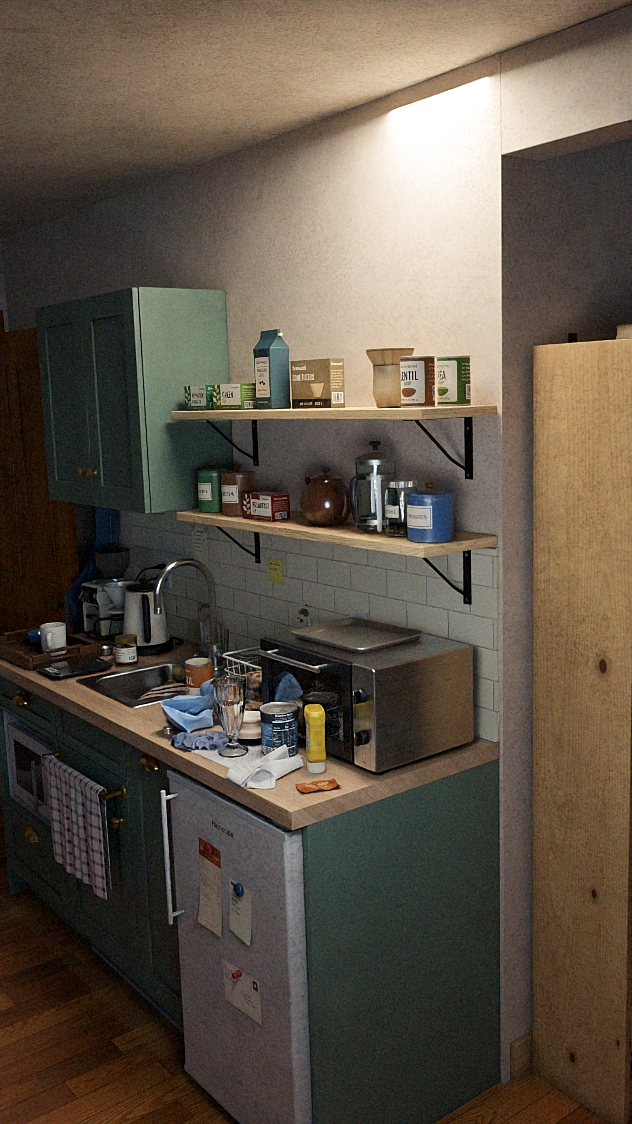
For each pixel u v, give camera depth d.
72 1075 2.674
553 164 2.341
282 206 2.871
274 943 2.197
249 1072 2.354
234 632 3.330
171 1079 2.645
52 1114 2.530
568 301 2.423
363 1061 2.286
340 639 2.467
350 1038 2.253
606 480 2.219
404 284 2.522
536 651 2.437
